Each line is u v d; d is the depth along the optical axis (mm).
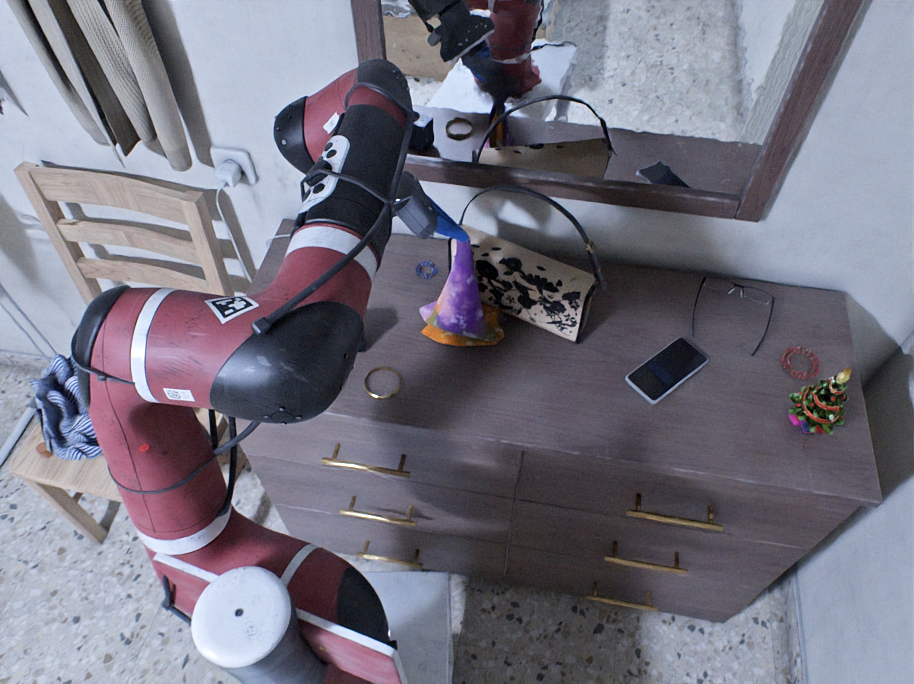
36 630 1810
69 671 1753
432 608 1179
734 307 1347
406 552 1756
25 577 1890
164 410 675
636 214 1324
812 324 1324
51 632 1808
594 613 1841
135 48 1110
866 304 1407
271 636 575
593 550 1522
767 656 1782
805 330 1315
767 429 1189
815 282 1383
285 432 1322
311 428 1288
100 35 1108
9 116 1412
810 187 1208
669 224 1330
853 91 1057
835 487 1127
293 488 1544
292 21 1129
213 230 1469
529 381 1244
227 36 1173
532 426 1190
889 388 1502
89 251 1732
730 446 1170
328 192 679
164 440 683
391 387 1235
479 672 1755
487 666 1764
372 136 734
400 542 1704
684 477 1185
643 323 1323
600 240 1395
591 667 1763
